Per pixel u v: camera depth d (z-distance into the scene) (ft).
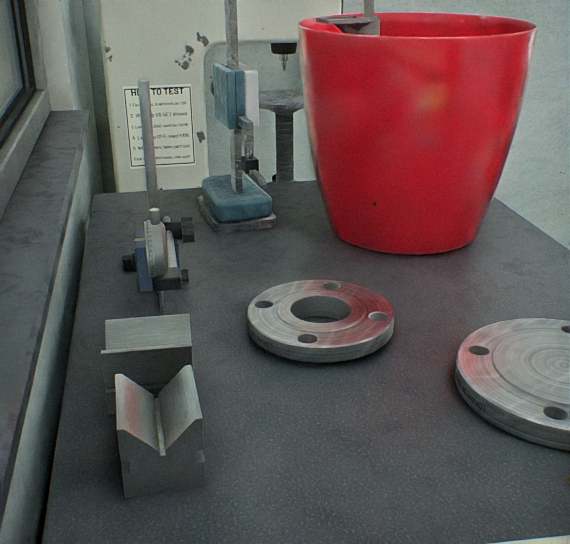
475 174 2.962
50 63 3.893
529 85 6.329
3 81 3.882
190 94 4.415
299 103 4.672
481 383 2.105
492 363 2.202
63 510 1.752
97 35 5.510
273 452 1.944
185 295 2.803
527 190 6.722
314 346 2.293
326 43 2.828
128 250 3.211
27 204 2.574
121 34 4.213
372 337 2.343
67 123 3.703
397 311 2.674
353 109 2.853
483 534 1.673
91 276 2.965
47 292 1.965
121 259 3.121
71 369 2.325
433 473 1.864
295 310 2.581
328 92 2.909
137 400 1.879
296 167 6.210
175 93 4.396
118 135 4.429
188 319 2.220
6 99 3.920
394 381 2.252
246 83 3.209
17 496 1.780
